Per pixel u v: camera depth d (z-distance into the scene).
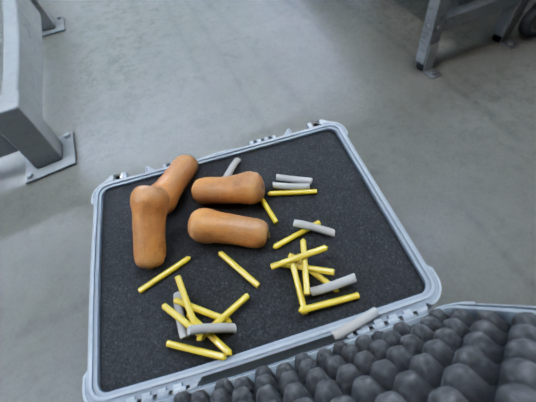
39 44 1.195
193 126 0.971
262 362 0.523
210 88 1.073
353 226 0.551
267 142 0.676
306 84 1.039
